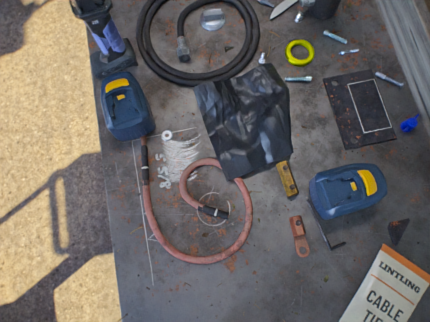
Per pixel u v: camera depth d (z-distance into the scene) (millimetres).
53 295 1428
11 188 1549
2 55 1728
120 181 664
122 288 615
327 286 608
